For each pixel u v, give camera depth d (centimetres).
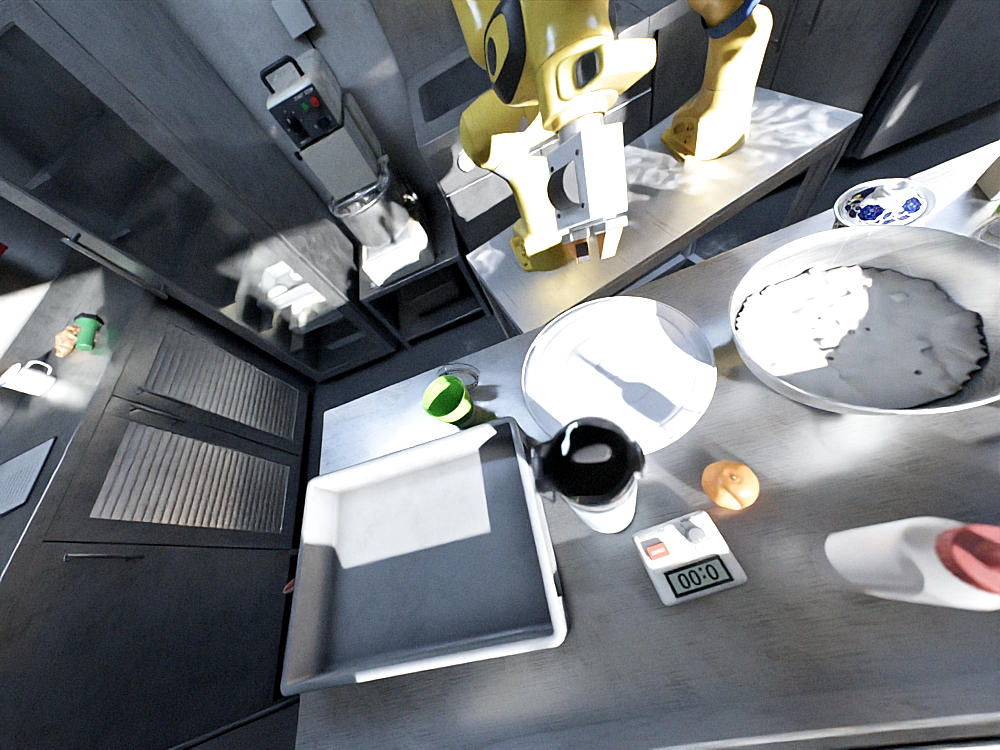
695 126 88.3
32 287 144.7
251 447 161.7
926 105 139.9
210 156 116.7
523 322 88.3
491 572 49.6
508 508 52.8
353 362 202.3
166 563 119.0
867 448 42.8
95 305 148.9
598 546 47.4
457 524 54.4
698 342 48.3
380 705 48.0
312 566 55.2
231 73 137.1
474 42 62.3
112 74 95.0
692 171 91.5
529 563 48.5
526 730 41.7
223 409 155.7
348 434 71.7
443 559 52.8
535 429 58.1
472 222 145.6
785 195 167.0
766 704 35.4
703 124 86.1
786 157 83.5
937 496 39.2
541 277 93.0
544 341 57.1
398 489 60.8
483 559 50.8
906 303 42.9
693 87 122.3
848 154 156.6
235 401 162.8
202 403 148.2
